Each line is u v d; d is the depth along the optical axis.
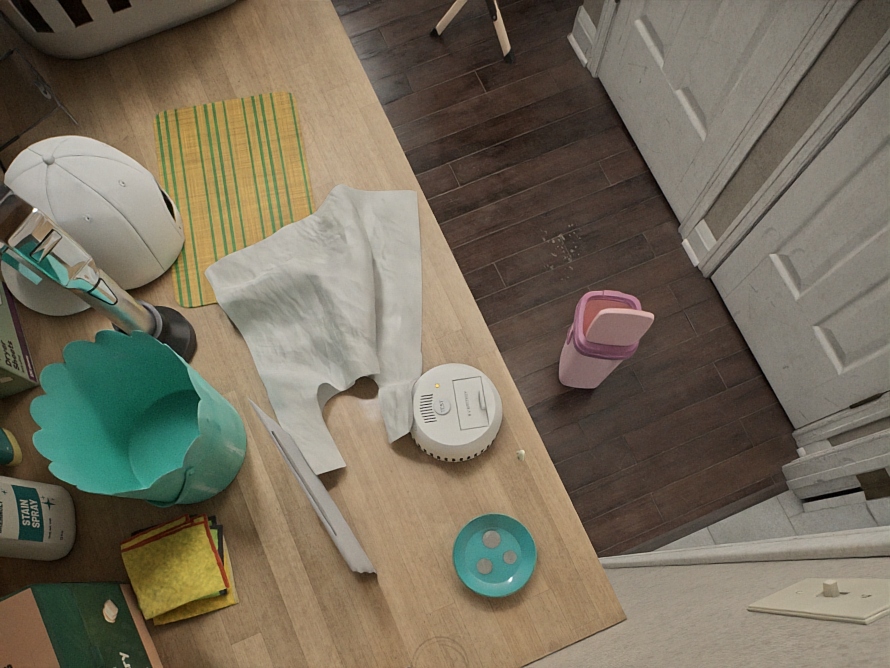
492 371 0.577
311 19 0.647
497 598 0.539
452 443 0.523
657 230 1.706
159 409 0.568
